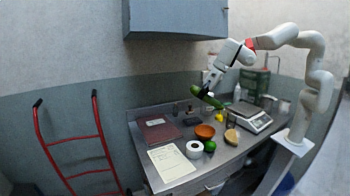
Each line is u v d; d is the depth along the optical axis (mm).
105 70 763
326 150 1239
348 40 389
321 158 1145
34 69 569
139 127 798
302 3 614
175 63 940
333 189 675
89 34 658
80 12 594
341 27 409
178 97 1038
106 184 1014
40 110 644
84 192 944
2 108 509
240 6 1025
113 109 856
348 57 415
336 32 453
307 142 509
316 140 685
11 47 461
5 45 437
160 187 422
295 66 824
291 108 906
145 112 927
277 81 1010
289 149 500
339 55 473
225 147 616
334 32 466
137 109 895
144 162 545
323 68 606
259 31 1073
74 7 569
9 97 523
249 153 1394
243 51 462
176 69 958
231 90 1281
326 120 613
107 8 650
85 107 773
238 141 650
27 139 635
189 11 544
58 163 779
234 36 1095
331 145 1289
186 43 926
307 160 744
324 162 1062
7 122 542
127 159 1022
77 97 734
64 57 635
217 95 1169
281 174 571
